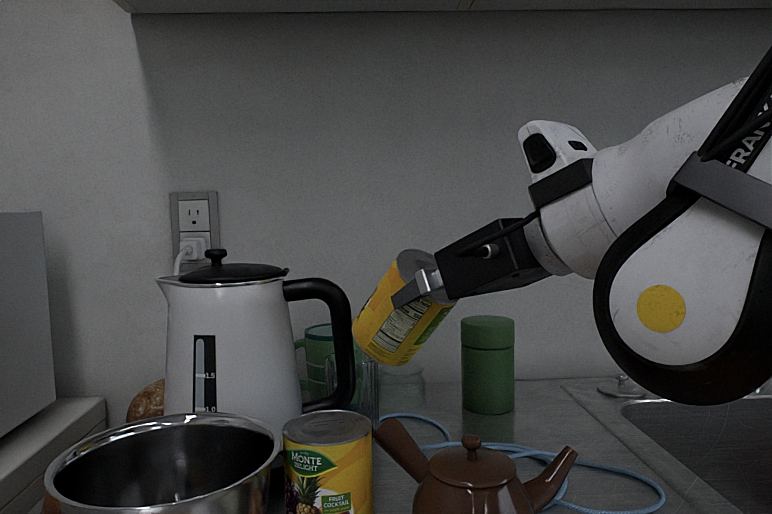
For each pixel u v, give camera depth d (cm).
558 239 43.1
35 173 88.0
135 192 89.0
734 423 83.4
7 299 73.7
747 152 27.8
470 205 91.5
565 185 42.3
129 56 87.1
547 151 44.5
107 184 88.6
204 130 88.6
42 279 82.1
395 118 89.7
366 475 48.7
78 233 89.1
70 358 90.9
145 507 37.3
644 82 91.0
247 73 88.1
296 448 47.2
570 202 42.2
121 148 88.2
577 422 75.9
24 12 85.8
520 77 90.1
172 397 60.8
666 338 28.9
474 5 85.5
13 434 76.2
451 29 88.9
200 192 88.8
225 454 52.9
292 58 88.2
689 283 28.3
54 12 86.0
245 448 51.9
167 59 87.4
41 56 86.5
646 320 29.5
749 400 83.4
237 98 88.4
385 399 86.3
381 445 56.6
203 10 85.0
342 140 89.7
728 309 27.4
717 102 35.7
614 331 31.2
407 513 54.9
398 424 57.0
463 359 81.0
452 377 94.0
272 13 87.4
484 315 84.4
